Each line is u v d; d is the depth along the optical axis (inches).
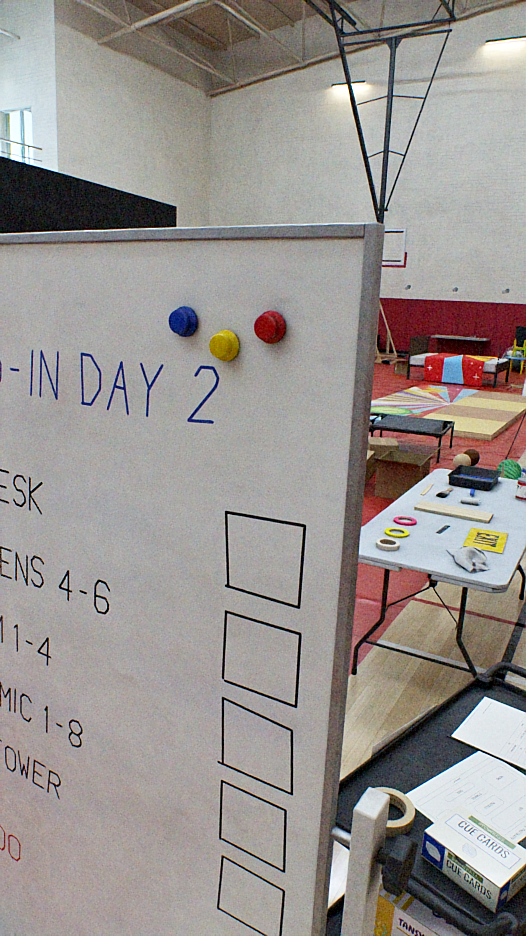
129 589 30.78
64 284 29.09
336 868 86.45
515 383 636.39
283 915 29.77
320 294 22.66
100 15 778.82
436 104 843.59
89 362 29.22
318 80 911.01
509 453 334.57
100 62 791.92
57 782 37.37
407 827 50.24
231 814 30.21
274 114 952.63
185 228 24.94
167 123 917.78
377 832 25.69
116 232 26.77
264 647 27.14
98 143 811.94
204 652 29.02
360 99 888.91
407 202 888.09
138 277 26.77
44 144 765.30
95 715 34.14
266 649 27.10
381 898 52.22
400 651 126.16
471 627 153.31
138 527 29.64
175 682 30.40
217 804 30.58
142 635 30.95
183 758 31.18
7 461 33.78
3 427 33.41
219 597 27.90
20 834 40.87
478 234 852.89
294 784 27.78
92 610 32.53
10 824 41.28
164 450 27.89
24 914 42.87
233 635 27.91
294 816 28.15
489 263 853.89
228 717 29.04
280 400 24.36
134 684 31.97
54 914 40.76
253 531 26.24
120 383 28.47
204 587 28.24
